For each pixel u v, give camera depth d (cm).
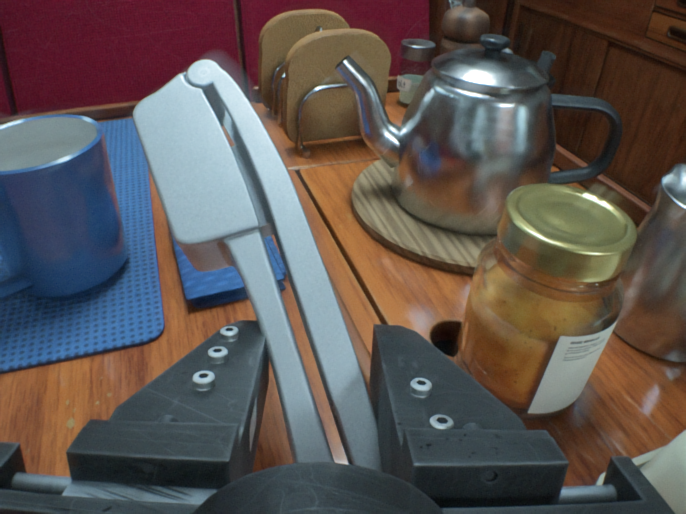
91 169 28.0
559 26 184.5
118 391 26.2
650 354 29.5
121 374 27.2
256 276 17.7
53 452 23.1
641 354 29.8
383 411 15.0
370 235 38.9
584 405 26.7
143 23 122.4
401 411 13.2
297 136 49.4
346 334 17.0
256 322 18.0
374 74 48.1
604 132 176.0
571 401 25.2
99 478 10.1
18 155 31.1
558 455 10.7
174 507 9.5
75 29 117.8
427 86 35.7
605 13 161.5
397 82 61.1
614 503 10.0
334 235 39.3
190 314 31.2
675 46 138.8
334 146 51.6
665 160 153.9
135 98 129.1
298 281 17.5
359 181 43.7
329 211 41.4
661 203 27.2
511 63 34.5
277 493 8.1
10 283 28.1
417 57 57.5
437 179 36.0
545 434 11.5
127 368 27.5
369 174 44.8
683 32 134.7
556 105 36.3
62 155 32.6
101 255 30.7
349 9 137.9
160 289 32.6
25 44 115.8
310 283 17.5
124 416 12.3
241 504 8.2
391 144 38.9
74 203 27.7
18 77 118.1
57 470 22.3
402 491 8.7
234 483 8.8
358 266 35.7
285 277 34.4
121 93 127.4
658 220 27.6
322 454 15.8
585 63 176.2
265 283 17.6
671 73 145.6
